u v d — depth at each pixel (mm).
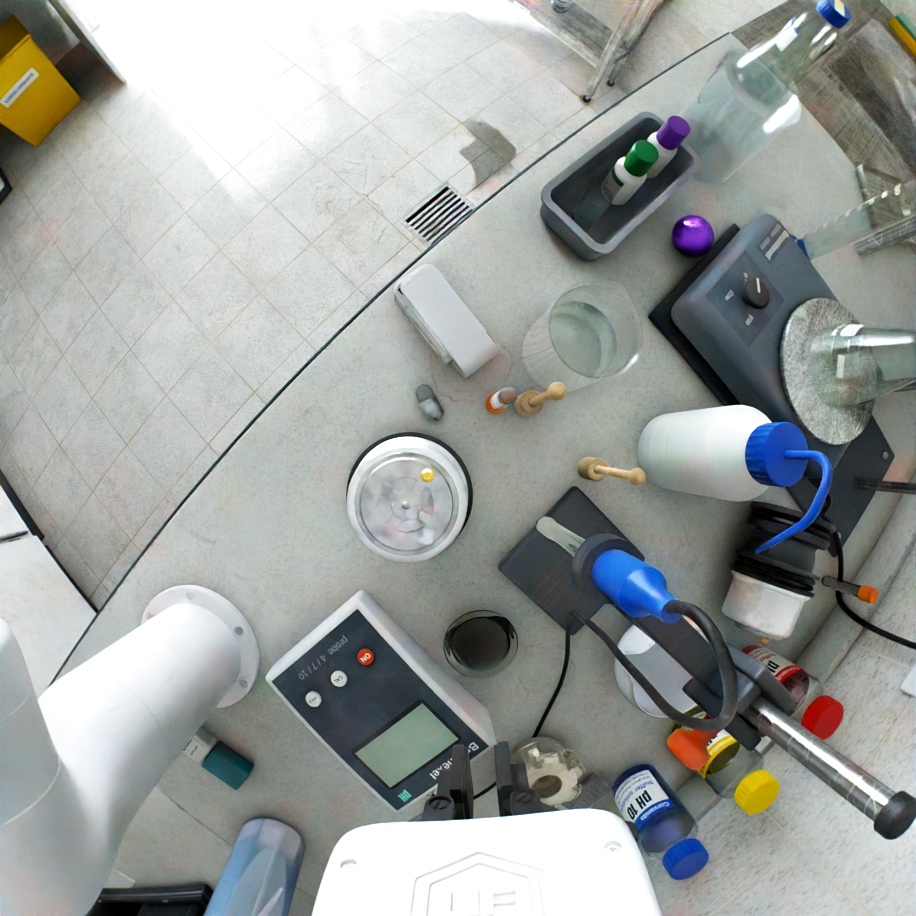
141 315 1168
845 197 460
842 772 106
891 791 87
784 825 302
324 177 1234
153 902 328
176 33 1153
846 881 210
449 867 105
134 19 1123
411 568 394
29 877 85
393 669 347
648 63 1172
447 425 398
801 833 282
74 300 1134
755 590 366
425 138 1270
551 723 409
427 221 1271
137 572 363
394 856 109
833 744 332
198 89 1175
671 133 344
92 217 1136
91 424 1147
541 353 344
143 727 207
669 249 424
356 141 1245
